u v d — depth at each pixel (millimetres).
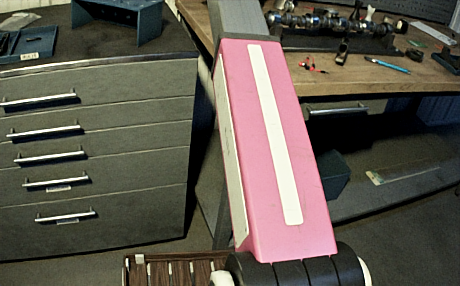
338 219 1490
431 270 1533
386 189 1674
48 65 817
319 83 900
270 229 397
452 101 2563
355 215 1529
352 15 1381
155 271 1116
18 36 907
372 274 1503
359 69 1018
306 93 906
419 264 1561
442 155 1989
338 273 370
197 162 1656
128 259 1125
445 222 1809
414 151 1973
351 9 1618
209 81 1711
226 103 514
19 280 1234
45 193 1072
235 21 597
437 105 2496
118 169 1118
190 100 1046
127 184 1172
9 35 881
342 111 992
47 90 859
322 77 928
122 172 1132
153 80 961
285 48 1013
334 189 1511
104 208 1207
